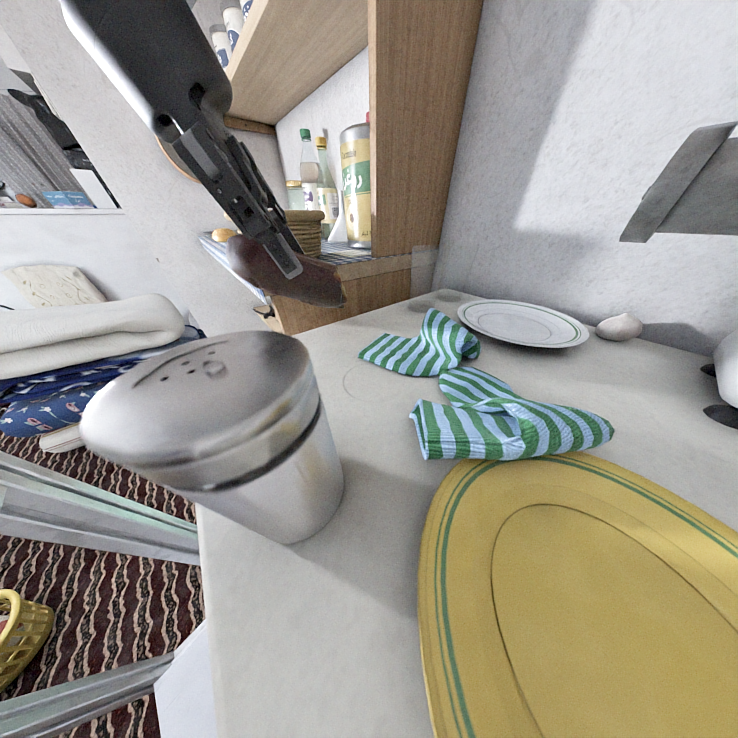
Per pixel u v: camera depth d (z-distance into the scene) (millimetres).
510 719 71
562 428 116
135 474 974
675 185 164
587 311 350
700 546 104
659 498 119
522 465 137
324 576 105
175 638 596
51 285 1511
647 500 119
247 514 74
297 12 362
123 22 111
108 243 1645
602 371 241
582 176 294
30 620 569
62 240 1513
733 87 202
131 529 263
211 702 386
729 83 202
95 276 1688
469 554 104
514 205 365
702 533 106
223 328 1093
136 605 647
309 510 96
